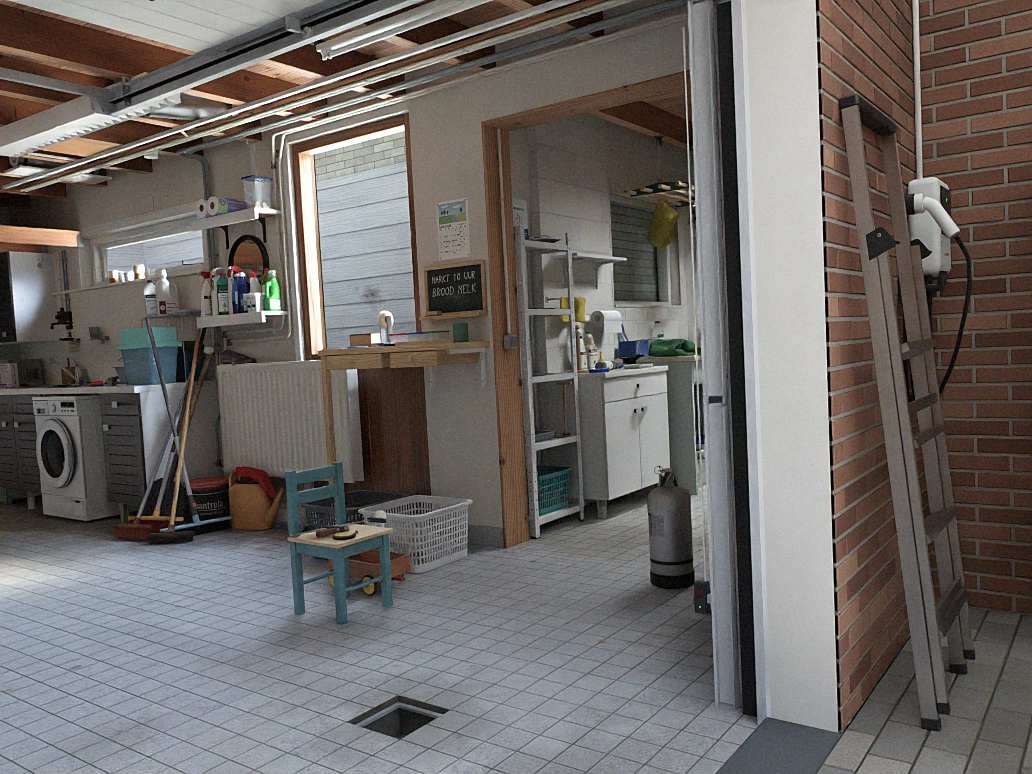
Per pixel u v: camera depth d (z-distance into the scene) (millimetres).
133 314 6215
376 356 4293
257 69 4407
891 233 2666
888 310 2158
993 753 2042
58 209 6739
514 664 2765
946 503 2496
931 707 2169
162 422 5353
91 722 2487
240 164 5356
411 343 4158
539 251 4925
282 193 5111
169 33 3203
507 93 4114
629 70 3723
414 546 4007
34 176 5801
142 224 6087
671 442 5558
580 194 5331
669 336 6470
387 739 2280
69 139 4557
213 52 3417
